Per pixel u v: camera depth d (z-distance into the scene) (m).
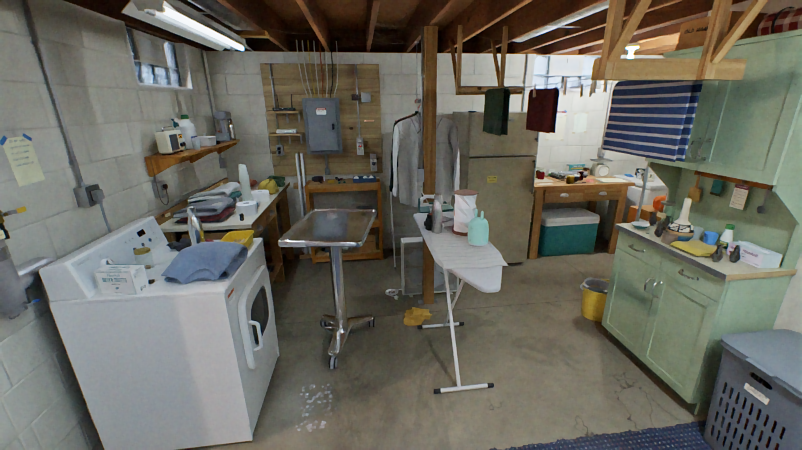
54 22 1.773
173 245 2.030
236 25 2.644
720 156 1.848
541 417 2.038
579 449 1.843
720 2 1.265
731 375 1.704
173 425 1.787
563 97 4.156
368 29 2.772
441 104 3.996
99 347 1.603
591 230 4.178
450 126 2.923
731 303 1.807
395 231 4.404
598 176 4.247
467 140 3.494
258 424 2.009
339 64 3.711
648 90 1.751
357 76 3.771
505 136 3.462
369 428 1.978
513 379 2.321
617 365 2.437
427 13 2.513
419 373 2.380
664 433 1.928
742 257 1.878
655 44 3.556
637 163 4.553
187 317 1.614
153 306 1.576
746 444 1.662
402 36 3.832
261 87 3.699
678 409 2.083
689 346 1.989
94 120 2.006
